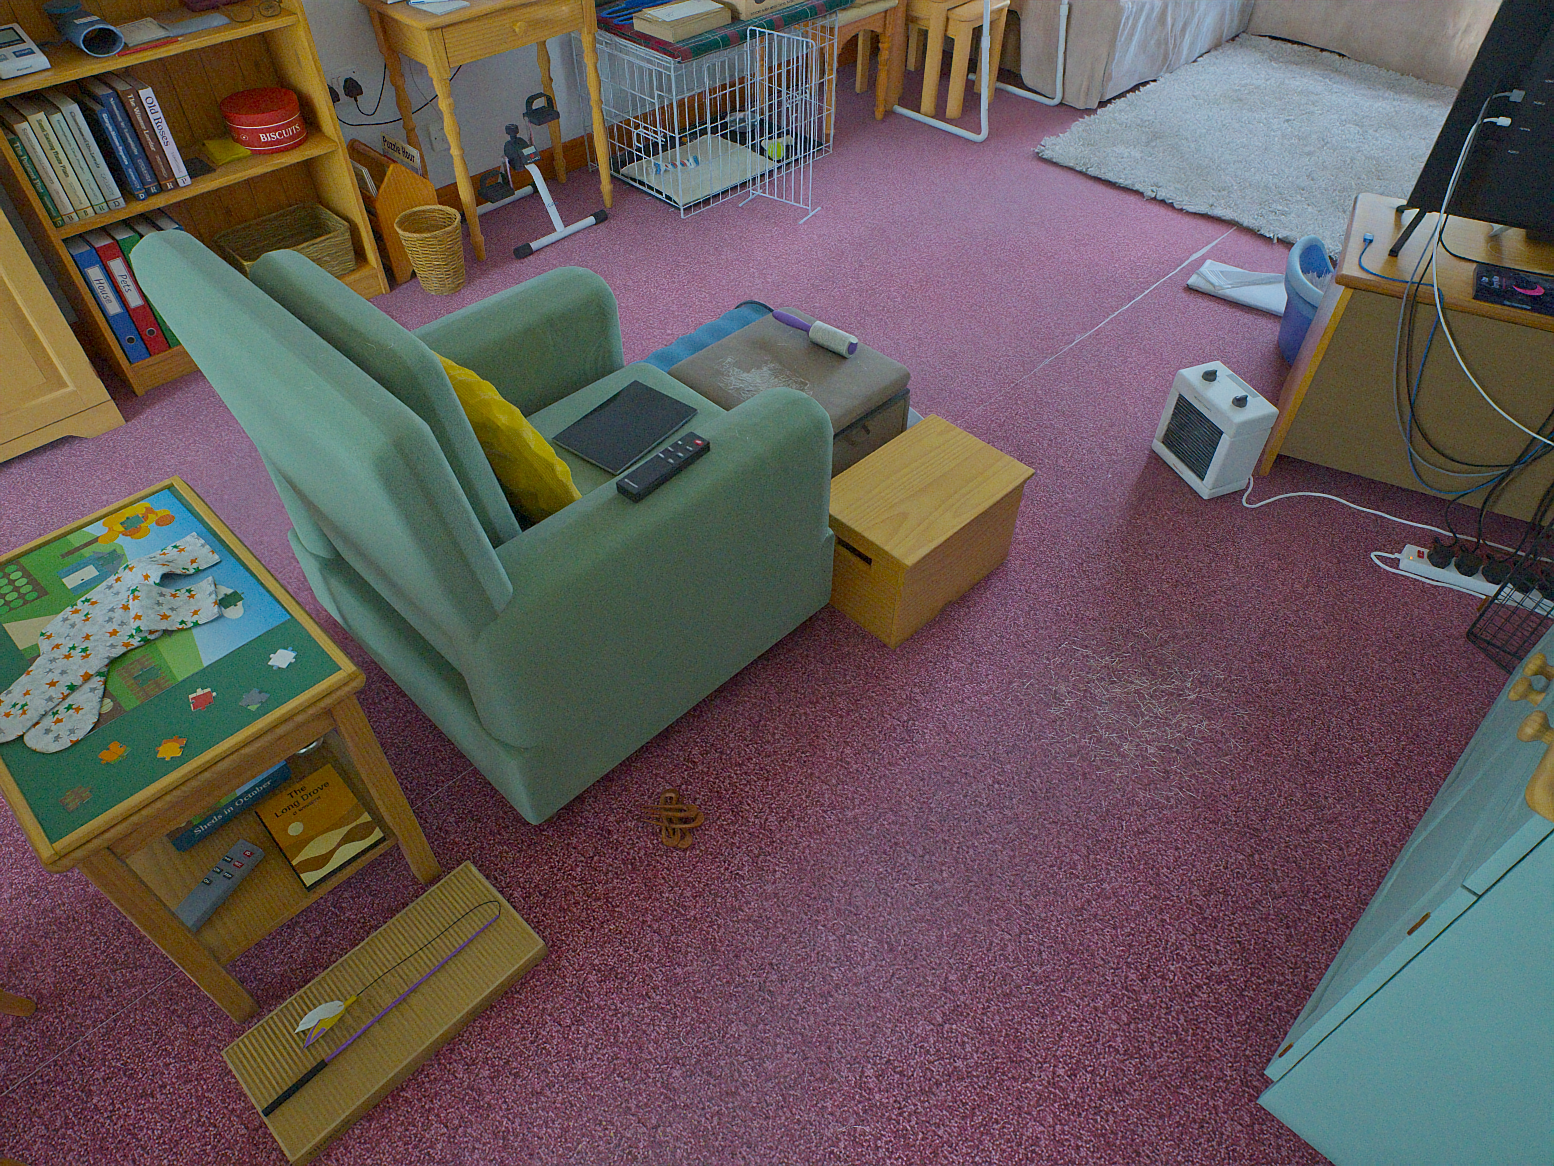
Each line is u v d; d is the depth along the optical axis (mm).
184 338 1501
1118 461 2573
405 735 1985
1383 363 2229
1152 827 1848
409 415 1184
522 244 3345
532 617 1446
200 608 1439
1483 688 2071
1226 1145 1485
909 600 2055
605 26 3236
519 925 1679
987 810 1872
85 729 1298
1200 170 3694
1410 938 1142
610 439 1934
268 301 1339
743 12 3221
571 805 1877
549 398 2060
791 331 2307
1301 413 2388
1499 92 2018
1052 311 3065
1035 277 3204
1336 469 2553
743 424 1691
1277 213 3443
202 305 1346
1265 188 3582
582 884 1768
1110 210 3520
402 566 1370
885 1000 1630
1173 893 1759
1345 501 2461
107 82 2425
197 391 2773
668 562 1599
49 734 1291
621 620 1589
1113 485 2508
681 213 3465
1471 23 4091
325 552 1893
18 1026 1599
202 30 2470
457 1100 1525
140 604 1409
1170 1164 1467
